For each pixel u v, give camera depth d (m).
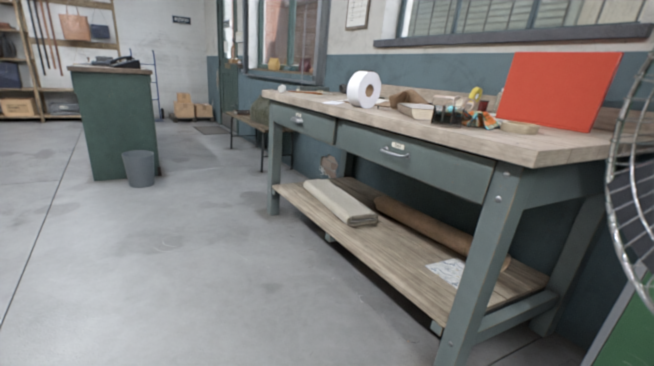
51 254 1.770
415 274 1.361
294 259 1.862
